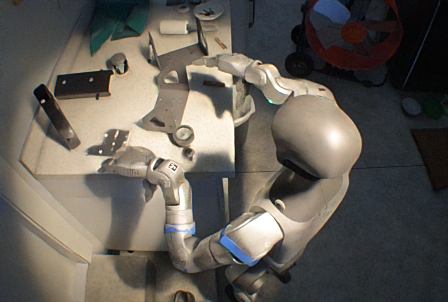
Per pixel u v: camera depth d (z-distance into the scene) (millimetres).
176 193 707
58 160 941
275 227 591
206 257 641
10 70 800
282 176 633
